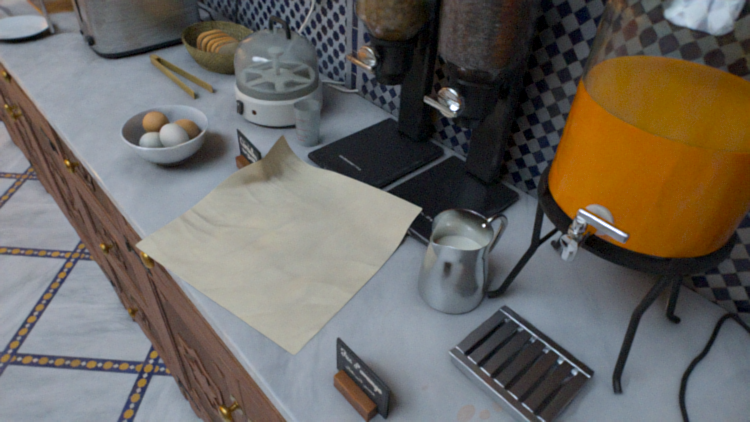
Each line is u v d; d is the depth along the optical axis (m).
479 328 0.642
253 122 1.025
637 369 0.631
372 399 0.563
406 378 0.608
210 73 1.177
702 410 0.594
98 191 1.135
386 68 0.810
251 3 1.310
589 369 0.604
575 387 0.585
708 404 0.600
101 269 1.808
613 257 0.506
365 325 0.664
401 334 0.656
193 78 1.130
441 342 0.649
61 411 1.487
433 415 0.575
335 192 0.859
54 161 1.540
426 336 0.655
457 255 0.620
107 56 1.200
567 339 0.661
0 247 1.965
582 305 0.705
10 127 2.276
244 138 0.864
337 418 0.567
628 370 0.630
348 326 0.661
